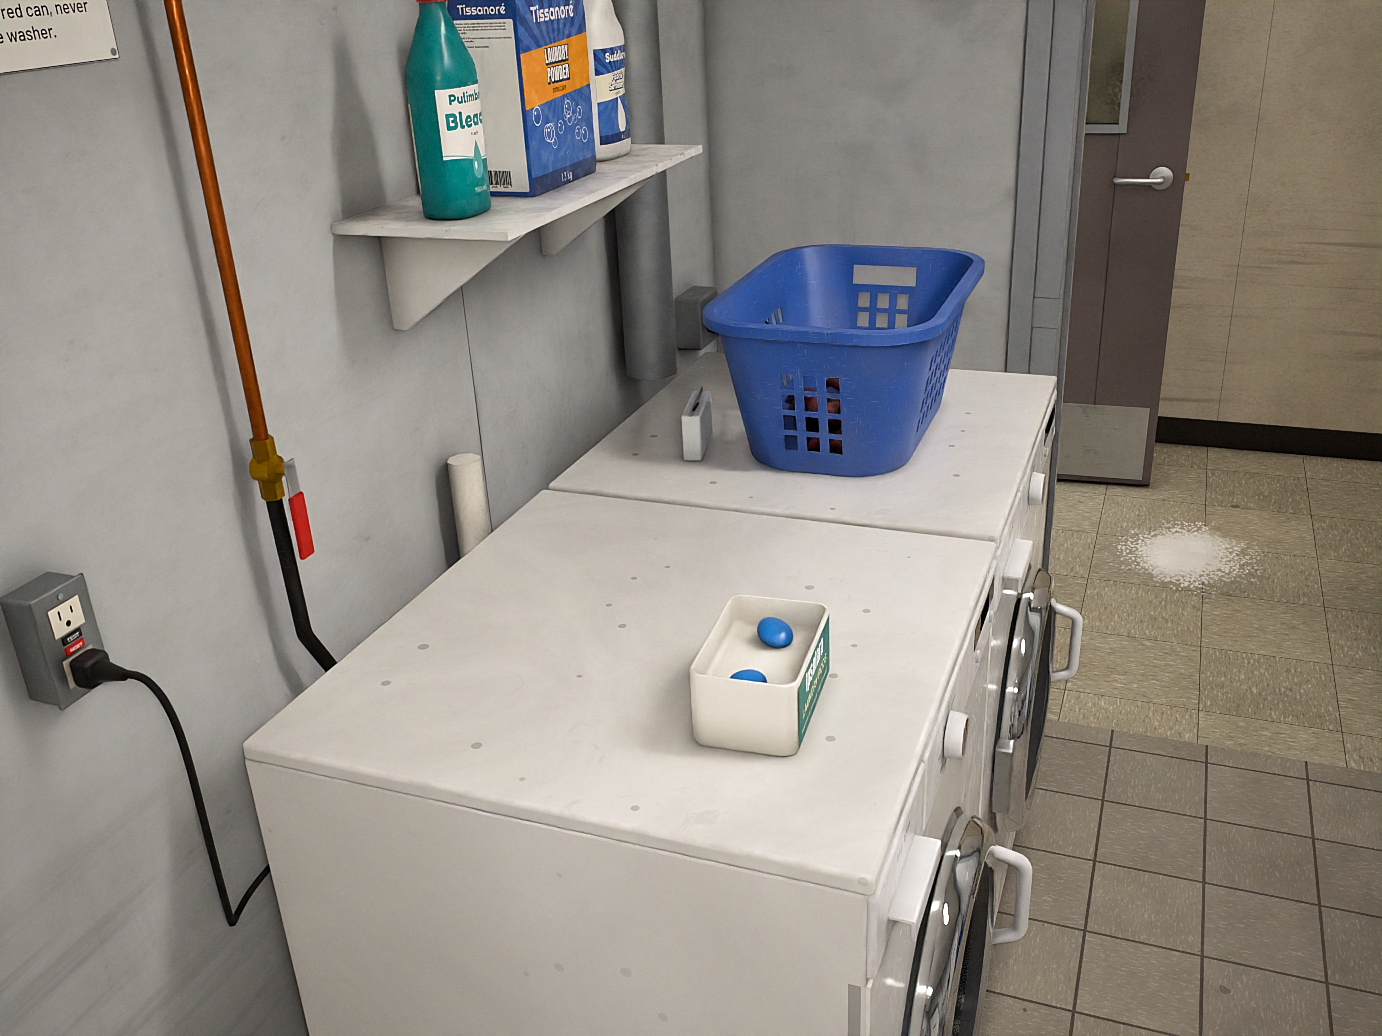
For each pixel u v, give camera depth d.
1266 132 3.951
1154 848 2.523
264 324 1.395
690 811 1.164
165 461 1.279
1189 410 4.384
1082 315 3.948
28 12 1.071
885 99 2.435
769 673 1.282
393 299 1.607
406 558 1.713
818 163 2.533
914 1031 1.339
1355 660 3.118
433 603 1.560
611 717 1.312
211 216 1.256
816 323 2.208
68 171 1.130
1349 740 2.820
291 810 1.314
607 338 2.241
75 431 1.169
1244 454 4.335
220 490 1.358
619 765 1.235
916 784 1.229
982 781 1.827
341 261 1.510
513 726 1.305
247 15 1.318
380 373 1.610
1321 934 2.291
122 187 1.189
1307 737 2.838
